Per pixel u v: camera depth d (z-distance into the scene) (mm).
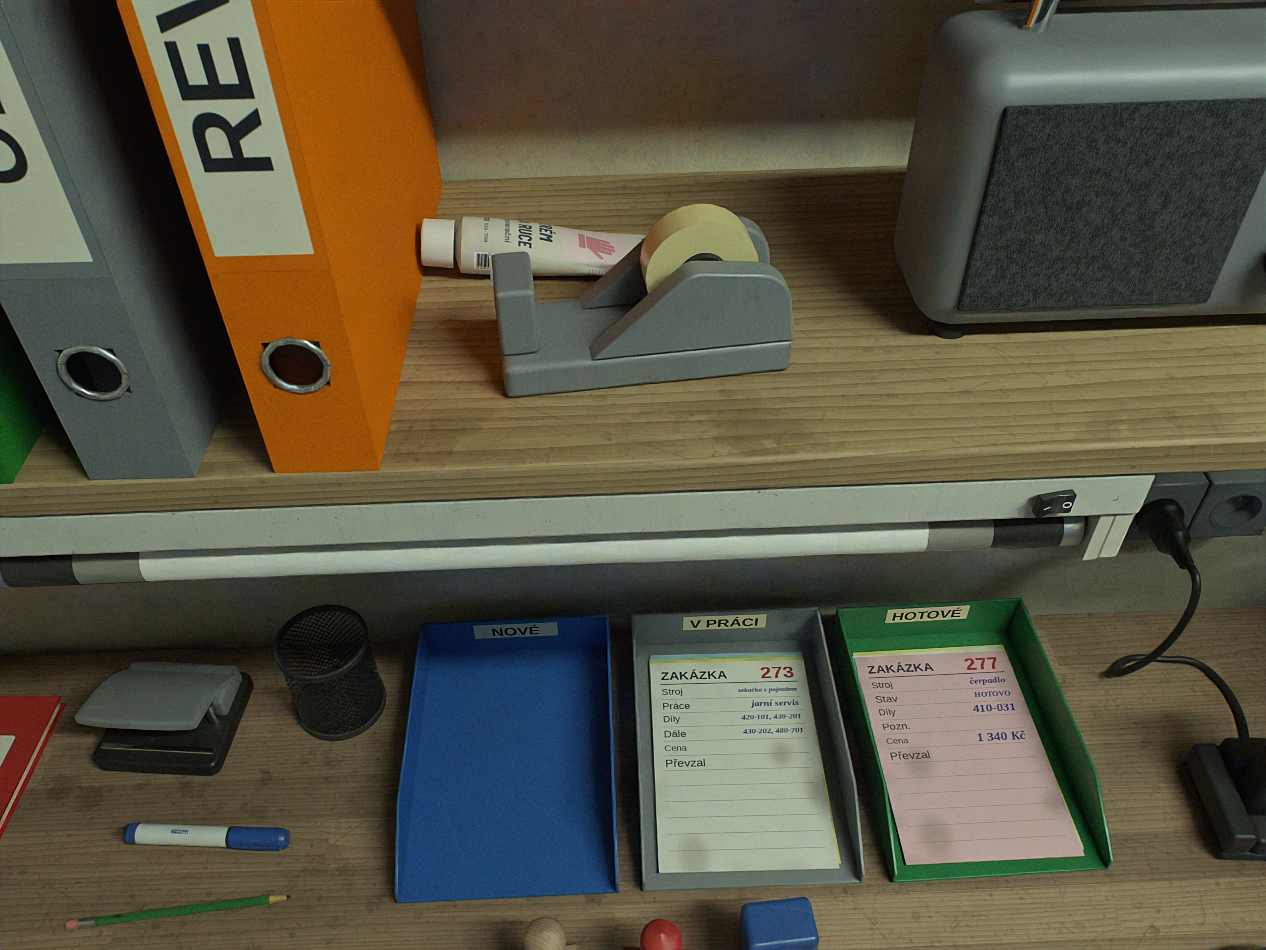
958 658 1005
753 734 945
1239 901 834
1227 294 539
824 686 966
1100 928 820
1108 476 521
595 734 953
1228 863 857
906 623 1016
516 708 974
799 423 518
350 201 456
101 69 415
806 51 667
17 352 503
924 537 558
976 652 1010
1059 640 1026
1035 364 550
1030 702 970
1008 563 1015
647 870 857
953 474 512
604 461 500
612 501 519
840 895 842
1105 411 521
